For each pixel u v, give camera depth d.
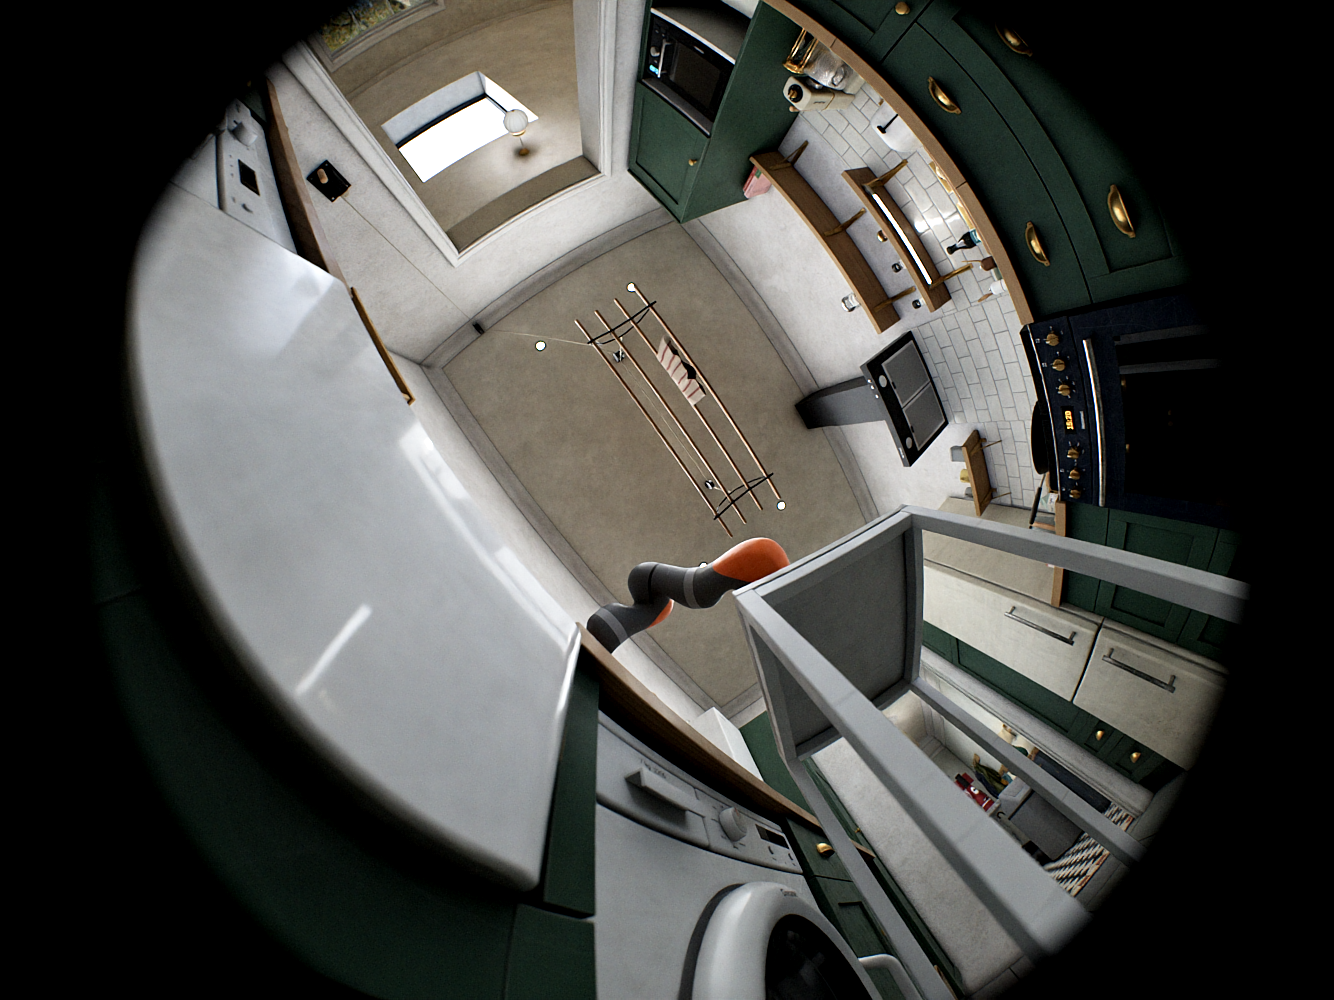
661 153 0.994
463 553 0.219
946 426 1.354
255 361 0.084
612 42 0.425
